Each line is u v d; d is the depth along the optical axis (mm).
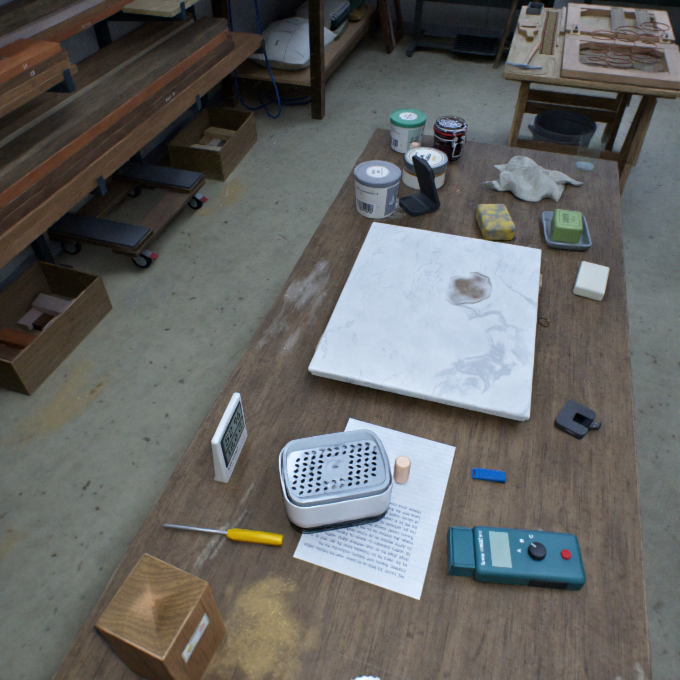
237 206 2730
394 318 1018
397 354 956
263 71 3395
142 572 599
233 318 2180
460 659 669
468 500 813
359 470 792
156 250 2482
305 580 733
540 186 1374
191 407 1878
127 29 2602
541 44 2510
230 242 2525
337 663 666
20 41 1740
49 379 1962
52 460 1735
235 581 732
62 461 1732
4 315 2073
